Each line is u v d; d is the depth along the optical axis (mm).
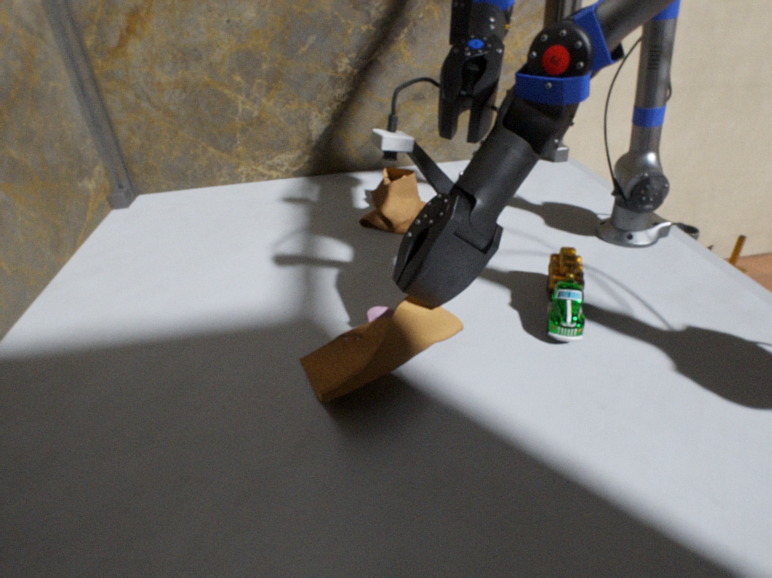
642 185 709
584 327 610
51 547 393
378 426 492
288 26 956
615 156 1712
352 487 433
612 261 743
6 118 711
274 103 1035
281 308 680
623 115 1627
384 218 877
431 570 367
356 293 703
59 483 448
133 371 581
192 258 821
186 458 468
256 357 593
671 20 613
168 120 1019
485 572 364
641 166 714
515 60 1063
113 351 616
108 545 394
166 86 981
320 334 625
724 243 2035
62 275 795
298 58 993
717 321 605
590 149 1680
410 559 375
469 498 418
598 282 695
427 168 511
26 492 440
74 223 874
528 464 444
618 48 466
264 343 615
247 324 652
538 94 472
